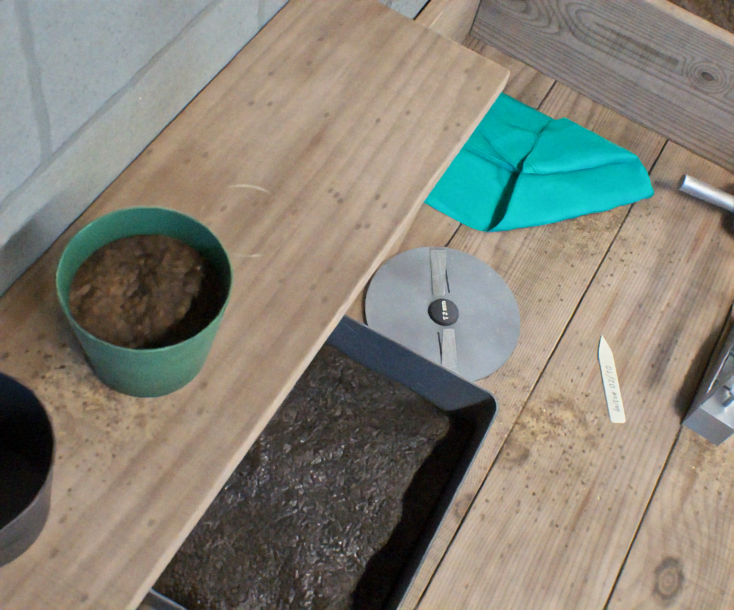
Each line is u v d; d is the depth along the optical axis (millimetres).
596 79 1457
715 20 1516
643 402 1234
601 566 1115
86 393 630
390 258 1281
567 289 1303
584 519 1140
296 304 690
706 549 1147
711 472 1200
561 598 1088
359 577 1030
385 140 780
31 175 611
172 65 709
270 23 824
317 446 1092
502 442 1173
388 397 1142
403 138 784
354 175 757
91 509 593
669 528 1153
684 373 1267
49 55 559
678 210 1407
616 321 1290
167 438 624
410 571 1000
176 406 636
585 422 1206
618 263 1340
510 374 1222
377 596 1023
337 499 1070
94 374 638
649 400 1237
